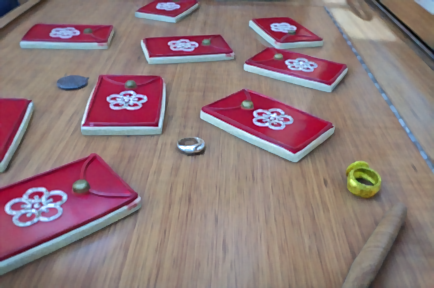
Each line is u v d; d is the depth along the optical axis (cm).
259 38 55.1
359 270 21.9
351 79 45.6
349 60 50.2
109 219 25.4
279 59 46.7
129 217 26.2
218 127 35.8
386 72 47.7
